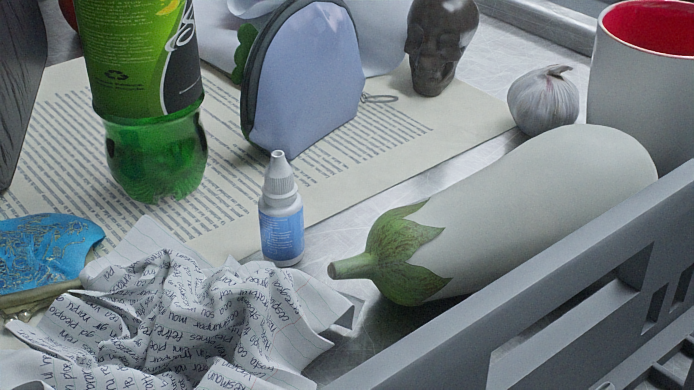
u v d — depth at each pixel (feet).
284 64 1.638
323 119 1.785
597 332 1.125
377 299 1.400
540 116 1.760
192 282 1.267
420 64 1.932
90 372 1.082
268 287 1.173
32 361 1.075
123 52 1.380
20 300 1.349
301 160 1.753
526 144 1.382
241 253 1.496
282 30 1.621
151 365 1.188
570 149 1.321
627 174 1.298
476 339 0.899
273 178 1.370
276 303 1.210
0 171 1.604
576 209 1.287
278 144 1.704
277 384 1.192
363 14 2.043
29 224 1.478
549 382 1.094
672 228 1.130
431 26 1.901
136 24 1.354
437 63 1.932
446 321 0.885
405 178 1.697
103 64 1.404
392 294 1.322
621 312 1.150
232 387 1.125
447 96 1.988
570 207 1.287
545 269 0.956
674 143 1.509
